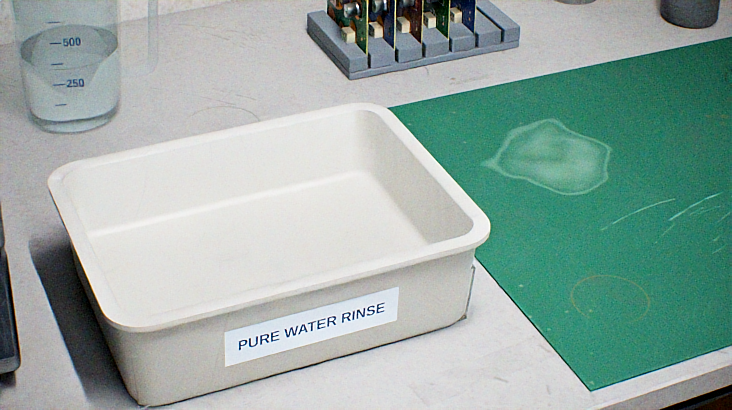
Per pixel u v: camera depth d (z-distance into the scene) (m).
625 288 1.045
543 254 1.082
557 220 1.124
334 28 1.375
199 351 0.909
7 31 1.387
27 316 1.005
